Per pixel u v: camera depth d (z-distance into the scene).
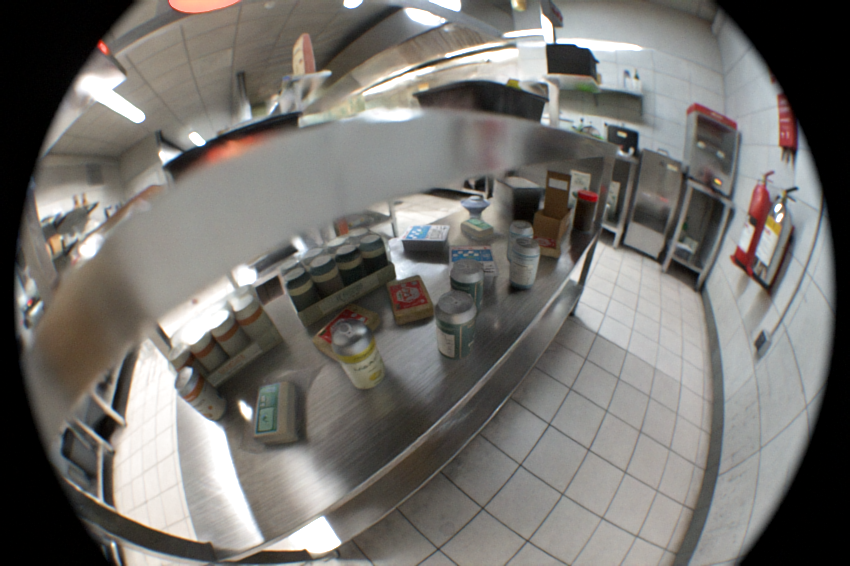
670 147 1.121
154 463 0.472
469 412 0.656
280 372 0.412
